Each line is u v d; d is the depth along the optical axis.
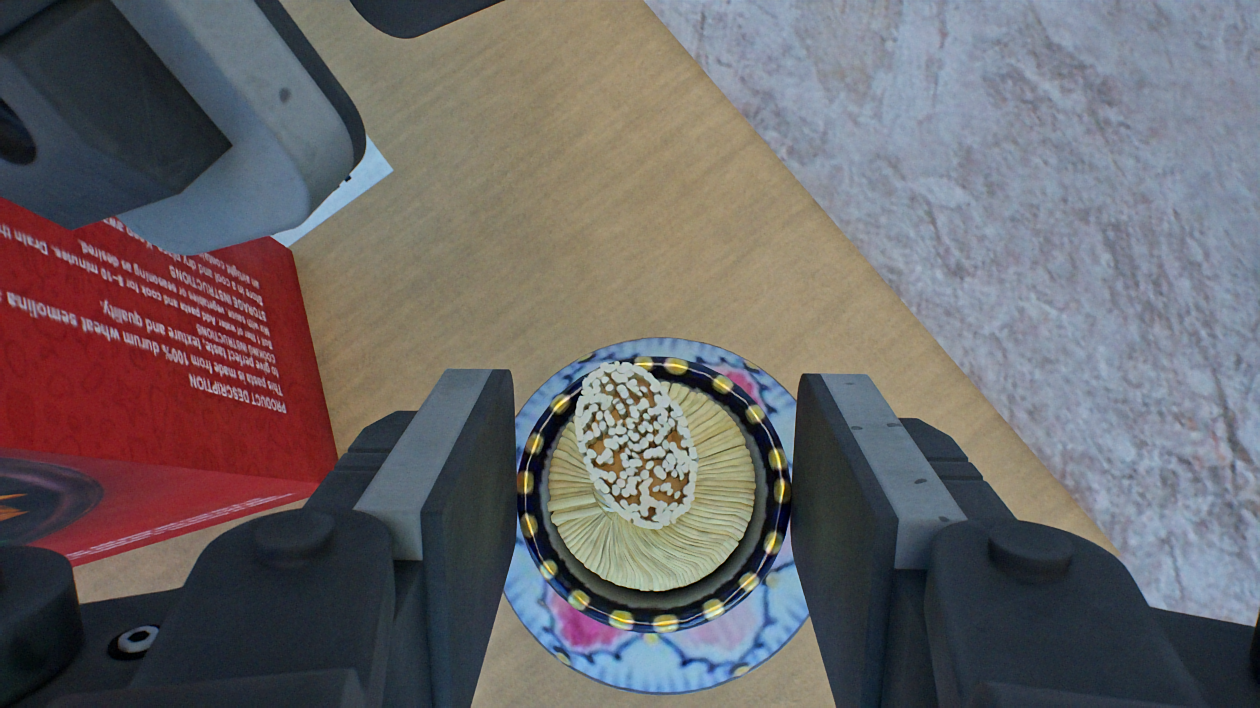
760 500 0.112
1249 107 0.234
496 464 0.094
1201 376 0.222
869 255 0.233
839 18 0.245
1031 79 0.239
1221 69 0.237
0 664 0.053
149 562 0.224
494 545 0.094
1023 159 0.235
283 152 0.058
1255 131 0.233
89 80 0.052
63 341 0.132
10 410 0.117
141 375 0.150
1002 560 0.060
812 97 0.242
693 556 0.103
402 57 0.246
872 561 0.070
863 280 0.227
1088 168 0.234
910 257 0.232
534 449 0.111
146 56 0.055
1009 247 0.231
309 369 0.224
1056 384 0.224
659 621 0.105
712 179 0.235
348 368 0.231
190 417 0.161
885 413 0.089
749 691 0.211
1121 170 0.233
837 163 0.238
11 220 0.129
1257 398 0.221
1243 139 0.233
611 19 0.245
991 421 0.219
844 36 0.244
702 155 0.236
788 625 0.131
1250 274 0.226
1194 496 0.217
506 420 0.100
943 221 0.233
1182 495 0.217
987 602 0.056
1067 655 0.051
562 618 0.129
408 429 0.084
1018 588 0.058
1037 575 0.059
